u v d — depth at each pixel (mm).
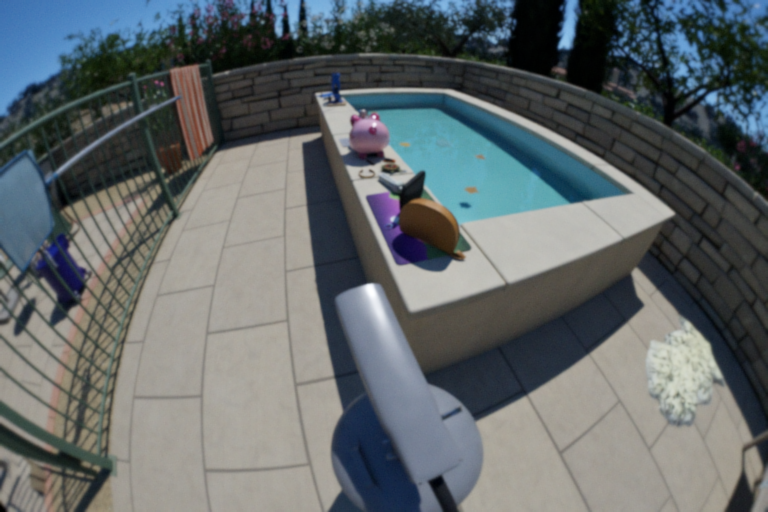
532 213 820
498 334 882
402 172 984
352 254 1396
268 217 1637
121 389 643
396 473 224
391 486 213
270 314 1079
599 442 620
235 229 1534
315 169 2193
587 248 690
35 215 320
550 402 789
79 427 397
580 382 833
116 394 615
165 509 350
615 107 1494
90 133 1842
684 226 1150
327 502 539
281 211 1692
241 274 1247
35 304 724
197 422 662
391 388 199
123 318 844
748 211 592
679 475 348
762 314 459
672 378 693
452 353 840
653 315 1047
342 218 1642
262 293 1165
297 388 842
